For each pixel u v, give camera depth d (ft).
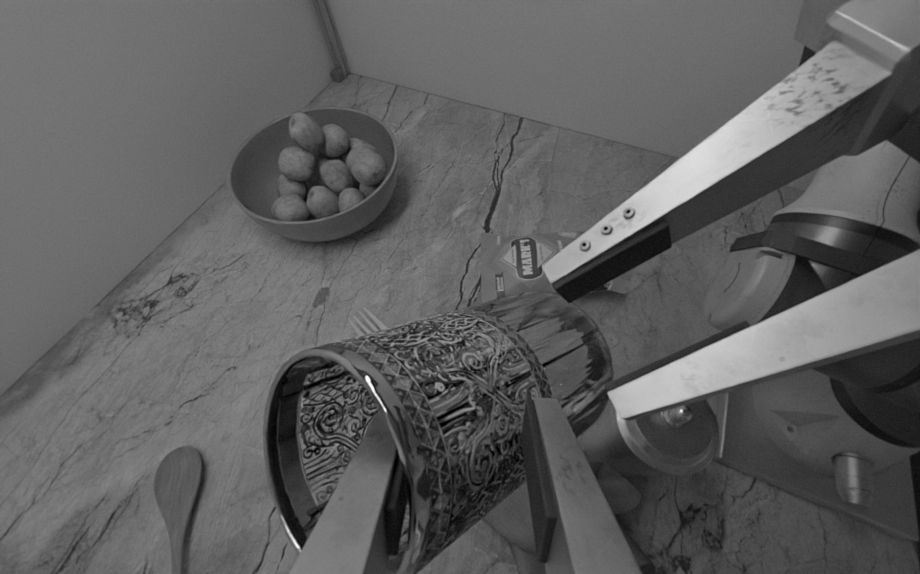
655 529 1.209
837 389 1.091
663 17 1.579
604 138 2.145
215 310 1.641
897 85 0.242
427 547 0.251
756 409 1.325
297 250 1.795
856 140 0.291
